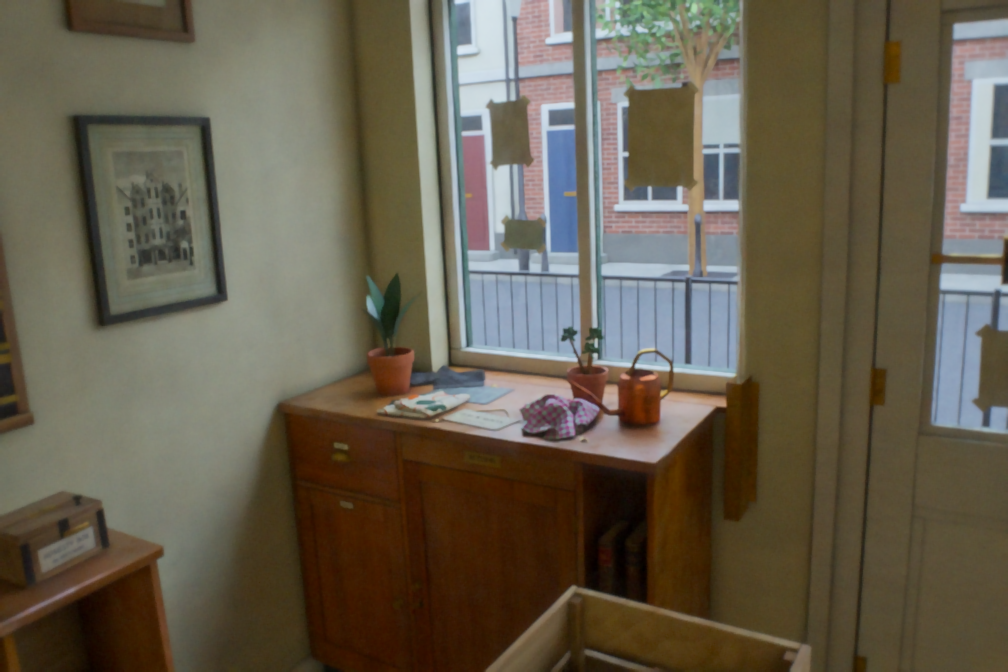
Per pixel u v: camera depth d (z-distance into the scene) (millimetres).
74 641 2017
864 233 2083
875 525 2213
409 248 2837
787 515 2332
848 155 2047
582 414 2212
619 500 2327
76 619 2019
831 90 2035
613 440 2128
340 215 2795
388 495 2460
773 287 2225
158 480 2241
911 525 2171
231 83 2359
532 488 2183
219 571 2446
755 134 2168
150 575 1813
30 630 1917
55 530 1689
